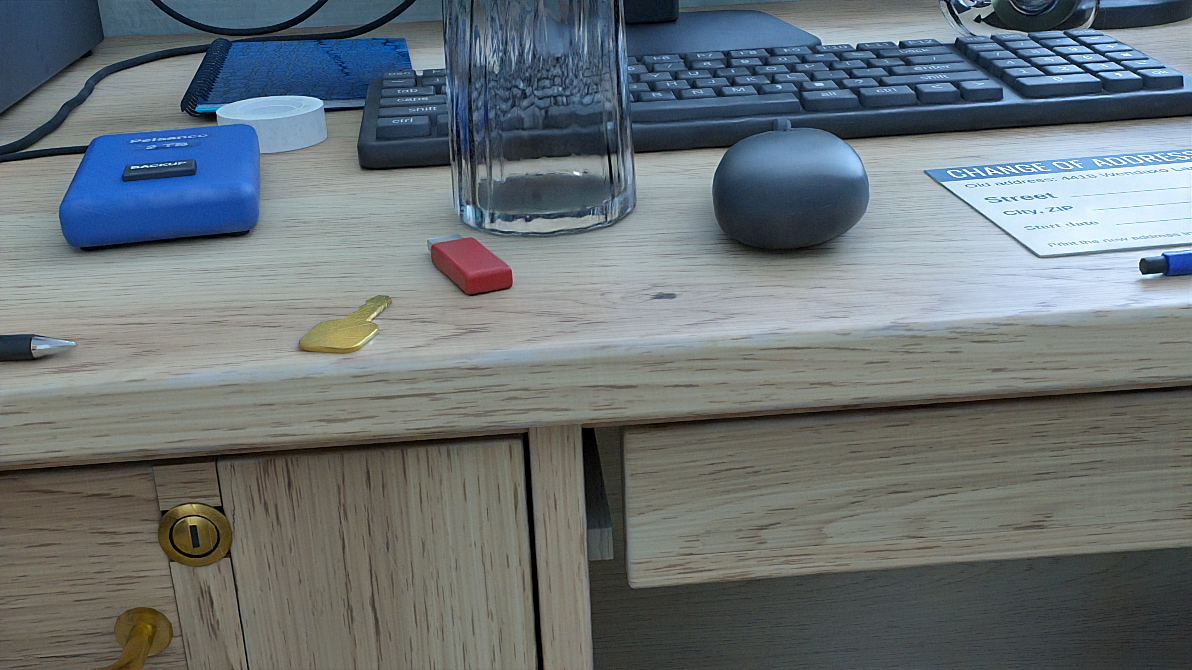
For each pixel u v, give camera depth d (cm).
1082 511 53.6
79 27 97.2
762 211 52.6
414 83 76.0
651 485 51.7
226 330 48.8
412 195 63.8
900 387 47.5
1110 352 47.6
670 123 69.2
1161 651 135.7
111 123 80.2
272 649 53.1
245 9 110.4
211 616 52.3
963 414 51.6
